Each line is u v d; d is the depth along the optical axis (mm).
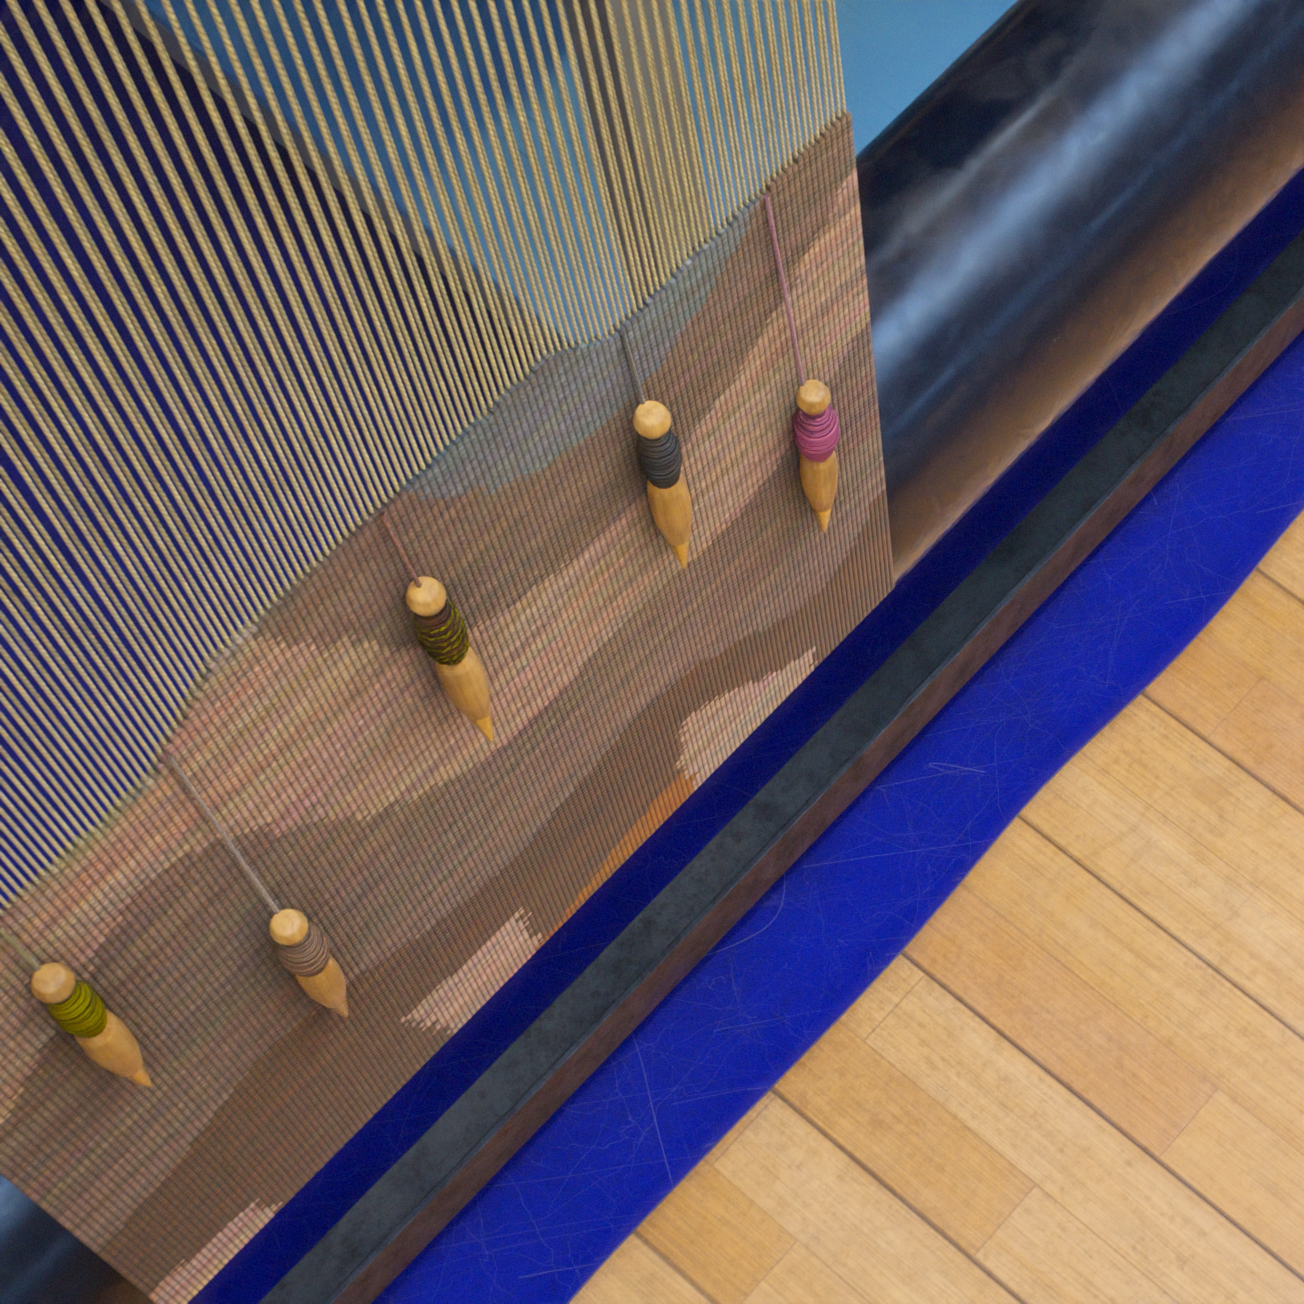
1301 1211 1763
